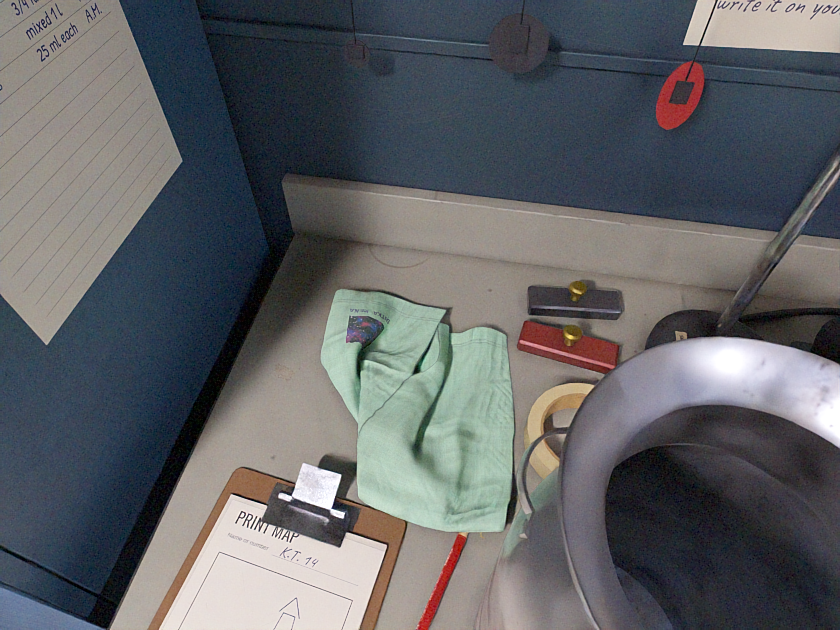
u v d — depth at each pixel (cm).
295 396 55.2
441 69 51.7
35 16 33.5
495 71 50.9
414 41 49.4
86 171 39.3
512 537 27.7
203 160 54.5
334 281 64.7
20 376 36.3
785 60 45.9
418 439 51.2
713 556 35.8
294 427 53.1
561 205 61.3
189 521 47.6
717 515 33.4
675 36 45.9
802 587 29.2
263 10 50.4
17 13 32.2
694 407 22.8
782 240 45.4
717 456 29.2
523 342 57.4
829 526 23.8
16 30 32.3
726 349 22.4
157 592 44.1
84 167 39.1
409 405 51.6
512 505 48.5
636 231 59.8
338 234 68.4
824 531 26.0
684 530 36.8
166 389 53.8
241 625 42.1
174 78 48.0
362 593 43.5
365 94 55.1
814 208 42.5
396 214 64.1
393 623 42.8
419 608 43.5
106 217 42.0
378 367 54.7
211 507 48.3
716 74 47.0
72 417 41.6
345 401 53.1
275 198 68.2
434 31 49.1
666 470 33.1
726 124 50.9
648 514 38.1
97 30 38.5
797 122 49.6
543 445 49.5
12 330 35.1
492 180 60.3
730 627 36.0
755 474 28.3
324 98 56.3
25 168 34.3
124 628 42.5
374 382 53.6
